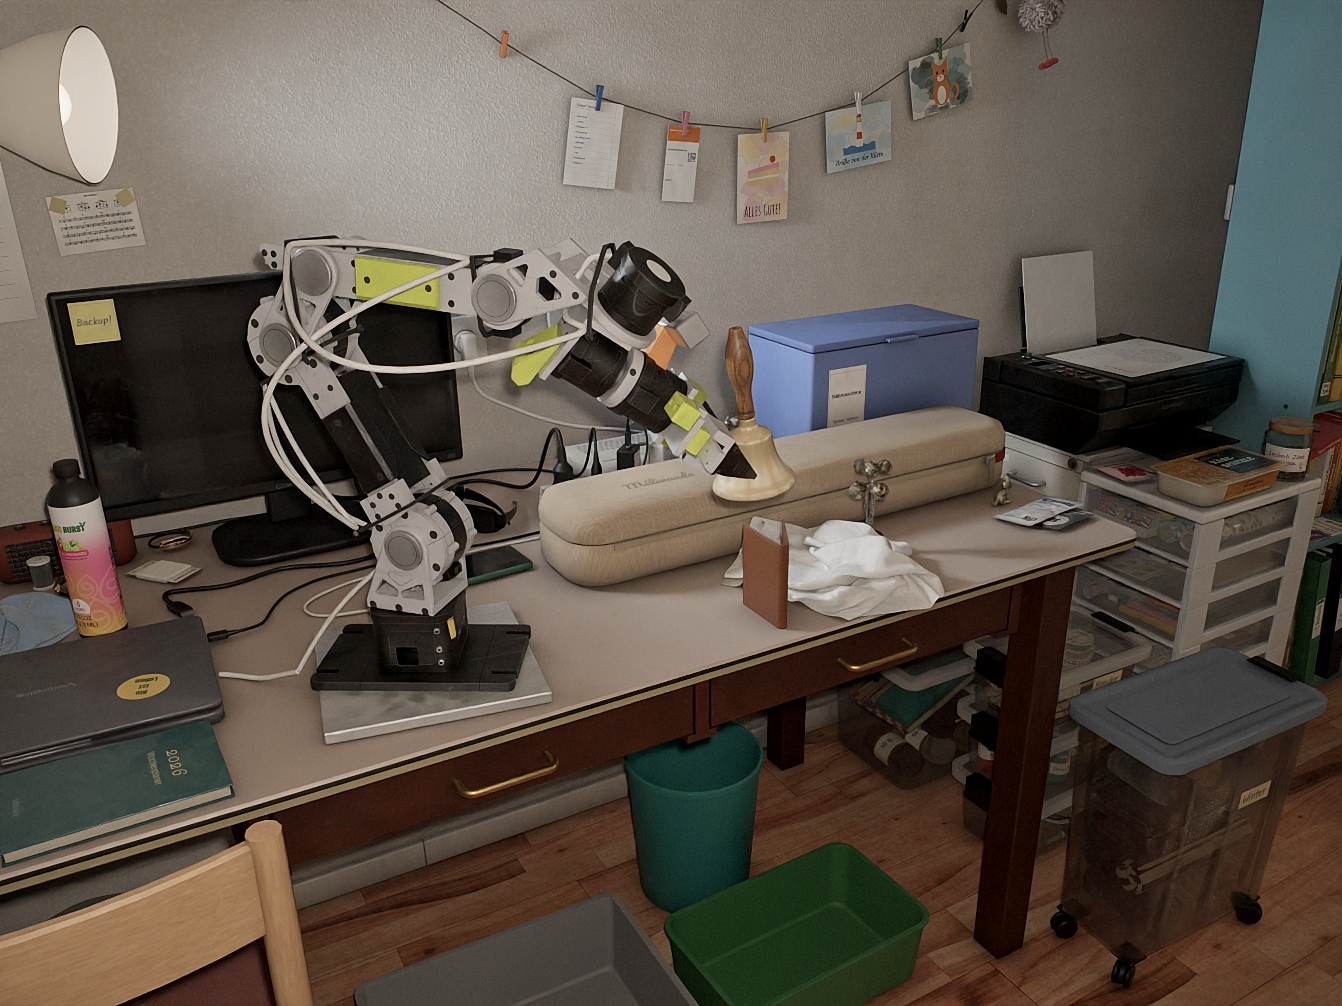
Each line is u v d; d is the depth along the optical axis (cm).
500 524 149.8
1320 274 200.4
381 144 154.9
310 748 102.5
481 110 160.4
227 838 177.2
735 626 124.2
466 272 94.2
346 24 147.6
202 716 105.4
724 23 175.1
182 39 138.6
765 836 203.5
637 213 178.2
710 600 130.6
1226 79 238.2
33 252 137.9
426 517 105.2
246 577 137.5
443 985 158.8
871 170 198.6
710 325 192.0
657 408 97.7
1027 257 225.0
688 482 139.2
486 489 167.9
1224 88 238.8
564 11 161.8
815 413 162.2
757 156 184.7
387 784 104.5
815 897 183.6
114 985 73.0
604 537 131.0
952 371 173.5
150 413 134.8
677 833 176.3
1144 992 166.4
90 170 128.8
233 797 95.4
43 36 117.9
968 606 138.6
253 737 104.3
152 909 72.5
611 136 170.7
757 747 184.9
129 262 143.8
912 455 153.0
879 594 127.0
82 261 141.0
